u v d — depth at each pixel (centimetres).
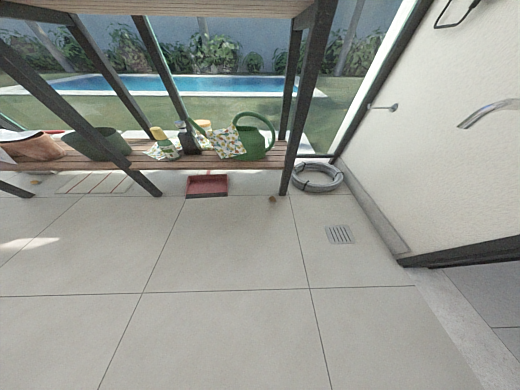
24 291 53.9
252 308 51.2
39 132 67.7
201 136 78.0
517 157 33.9
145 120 77.4
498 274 60.0
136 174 71.1
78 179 97.8
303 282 57.1
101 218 77.0
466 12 39.8
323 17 30.4
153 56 59.5
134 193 90.3
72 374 40.5
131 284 55.9
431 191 50.9
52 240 68.0
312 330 47.4
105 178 99.3
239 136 61.9
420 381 40.4
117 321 48.4
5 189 78.4
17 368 41.1
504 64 35.4
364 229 74.3
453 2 44.3
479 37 39.3
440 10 47.5
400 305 52.3
